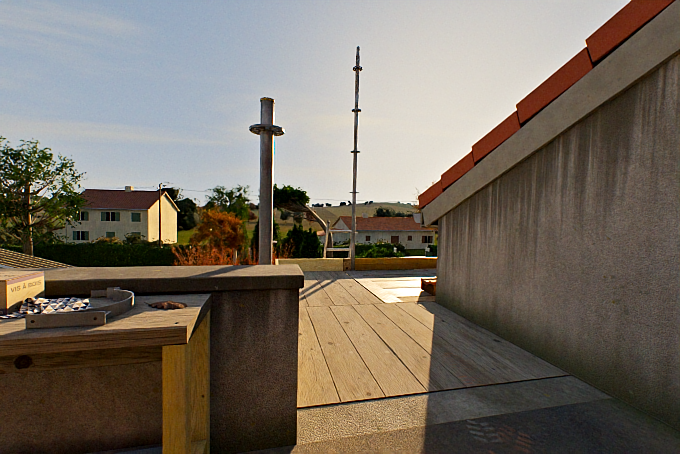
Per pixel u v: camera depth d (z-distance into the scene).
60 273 0.758
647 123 1.024
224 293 0.778
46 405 0.700
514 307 1.570
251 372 0.803
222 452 0.796
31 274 0.614
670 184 0.963
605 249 1.147
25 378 0.689
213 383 0.782
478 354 1.425
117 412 0.735
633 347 1.054
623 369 1.083
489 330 1.746
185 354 0.532
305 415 0.968
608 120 1.143
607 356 1.135
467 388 1.144
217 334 0.779
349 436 0.880
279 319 0.813
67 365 0.664
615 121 1.119
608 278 1.135
